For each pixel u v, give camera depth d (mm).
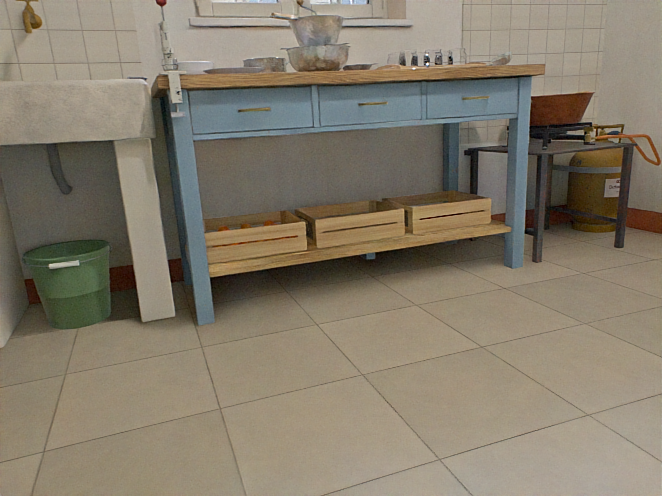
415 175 2720
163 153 2267
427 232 2266
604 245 2606
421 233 2257
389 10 2653
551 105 2370
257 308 2012
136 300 2183
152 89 1990
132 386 1471
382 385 1398
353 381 1427
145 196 1836
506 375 1416
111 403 1389
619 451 1095
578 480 1018
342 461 1105
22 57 2010
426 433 1183
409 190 2727
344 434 1196
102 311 1970
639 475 1025
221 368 1545
